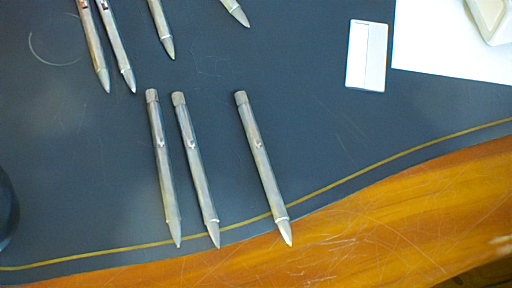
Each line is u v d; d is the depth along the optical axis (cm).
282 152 73.1
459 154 73.5
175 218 68.9
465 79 76.9
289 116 74.7
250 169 72.3
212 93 75.6
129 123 73.9
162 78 76.1
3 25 78.3
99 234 69.3
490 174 72.7
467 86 76.6
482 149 73.8
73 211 70.2
